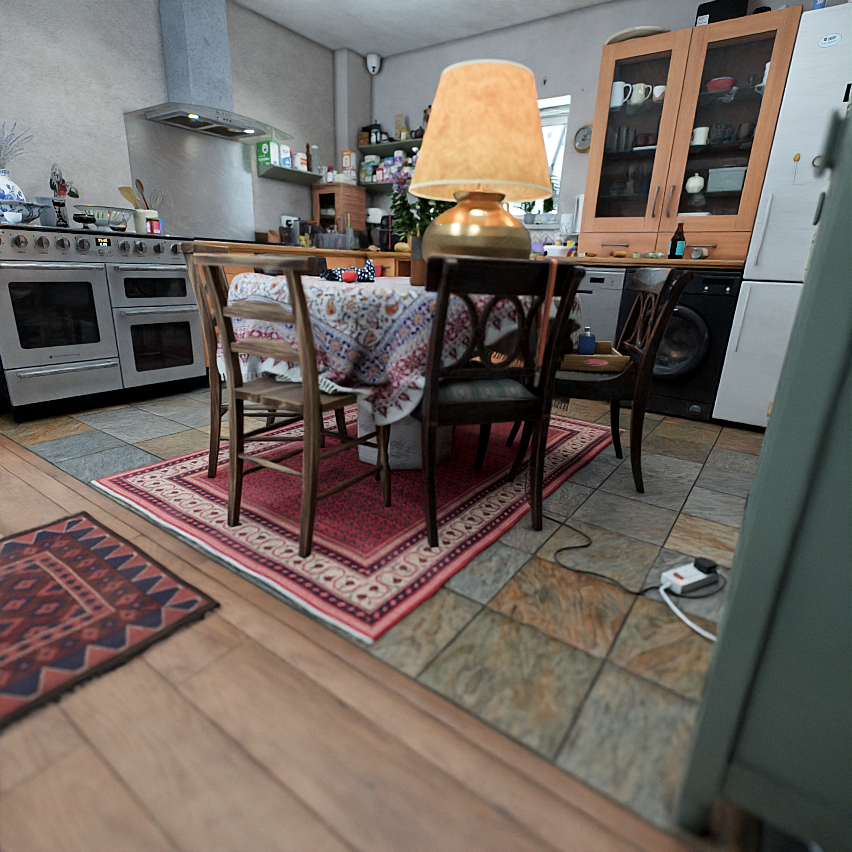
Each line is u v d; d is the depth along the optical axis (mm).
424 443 1507
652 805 831
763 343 2704
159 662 1080
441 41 3983
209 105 3251
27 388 2436
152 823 776
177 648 1120
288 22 3768
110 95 3024
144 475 1969
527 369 1541
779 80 2665
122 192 2897
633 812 820
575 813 814
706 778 750
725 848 774
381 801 819
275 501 1797
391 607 1270
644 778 875
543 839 775
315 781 846
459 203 1553
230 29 3519
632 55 3016
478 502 1850
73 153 2935
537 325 1525
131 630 1161
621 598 1349
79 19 2835
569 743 933
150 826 772
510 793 840
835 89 2330
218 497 1813
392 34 3895
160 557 1452
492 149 1355
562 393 1909
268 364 1657
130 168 3189
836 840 670
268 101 3859
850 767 647
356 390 1491
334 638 1166
